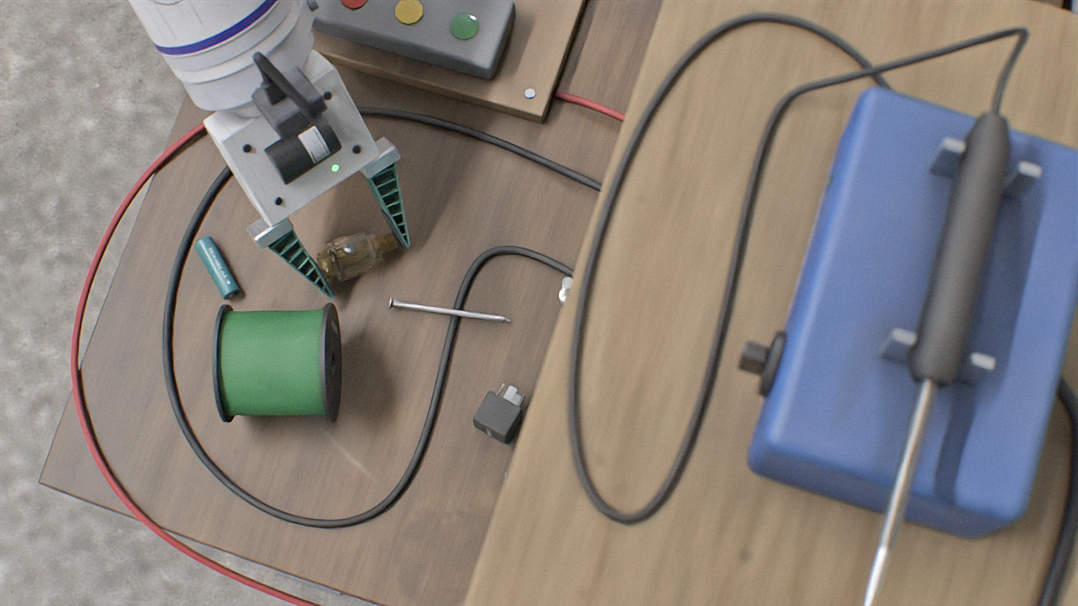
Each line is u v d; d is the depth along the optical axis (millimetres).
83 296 1211
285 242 1158
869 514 681
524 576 677
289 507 1167
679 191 719
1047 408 617
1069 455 685
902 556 676
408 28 1211
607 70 1248
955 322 594
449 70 1232
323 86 1094
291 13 1046
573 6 1243
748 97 729
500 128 1238
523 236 1216
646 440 691
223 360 1113
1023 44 640
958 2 740
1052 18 737
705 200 717
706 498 684
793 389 619
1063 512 679
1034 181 615
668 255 711
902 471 586
